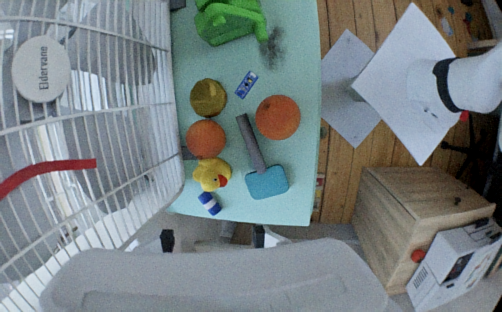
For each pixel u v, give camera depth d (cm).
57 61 12.3
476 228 32.4
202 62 34.0
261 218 41.8
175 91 37.2
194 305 7.1
